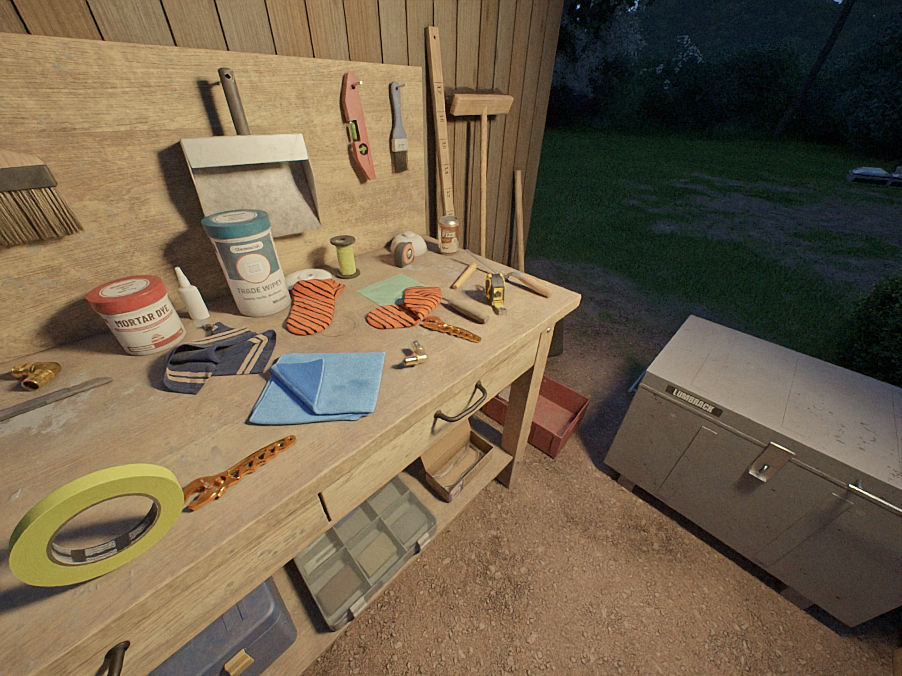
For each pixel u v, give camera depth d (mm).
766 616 1040
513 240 1859
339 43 885
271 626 720
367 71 878
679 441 1116
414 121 1033
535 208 4777
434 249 1144
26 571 305
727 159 8948
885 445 872
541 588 1090
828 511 890
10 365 635
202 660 641
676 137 13289
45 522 301
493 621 1021
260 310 773
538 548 1188
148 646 431
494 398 1576
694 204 5139
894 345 1707
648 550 1188
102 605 341
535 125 1574
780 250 3595
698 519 1179
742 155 9780
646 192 5589
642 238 3829
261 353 670
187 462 474
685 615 1039
